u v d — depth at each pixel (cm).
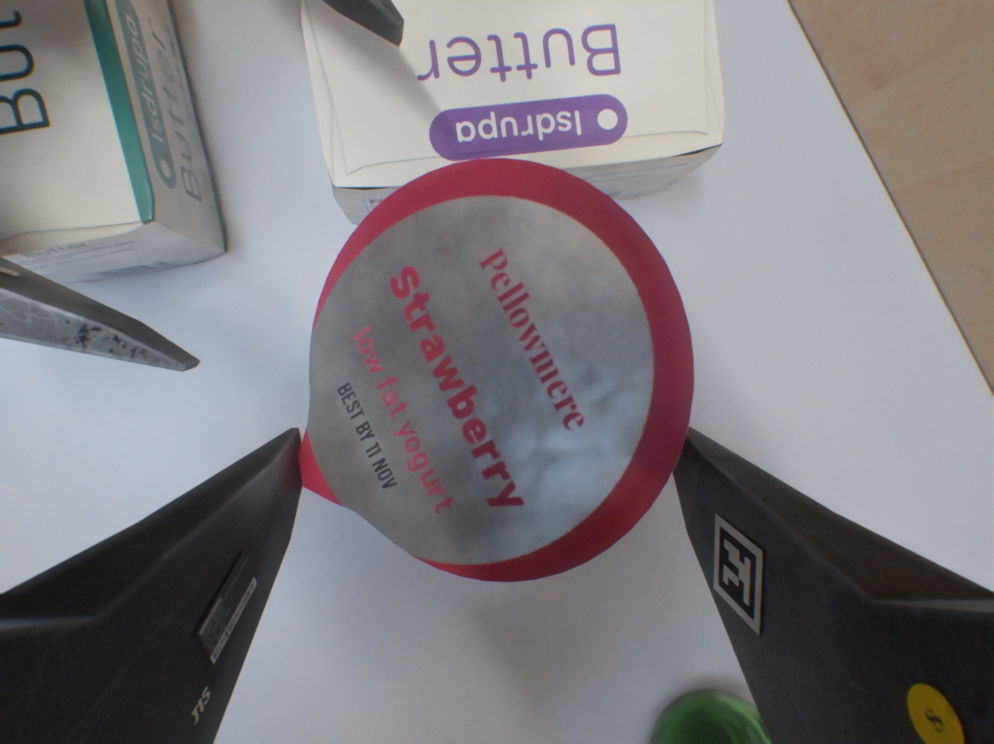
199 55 22.9
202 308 23.4
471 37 18.0
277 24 23.1
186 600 8.6
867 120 25.1
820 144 25.8
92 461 23.3
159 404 23.5
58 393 23.0
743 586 9.9
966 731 6.0
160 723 8.2
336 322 11.7
